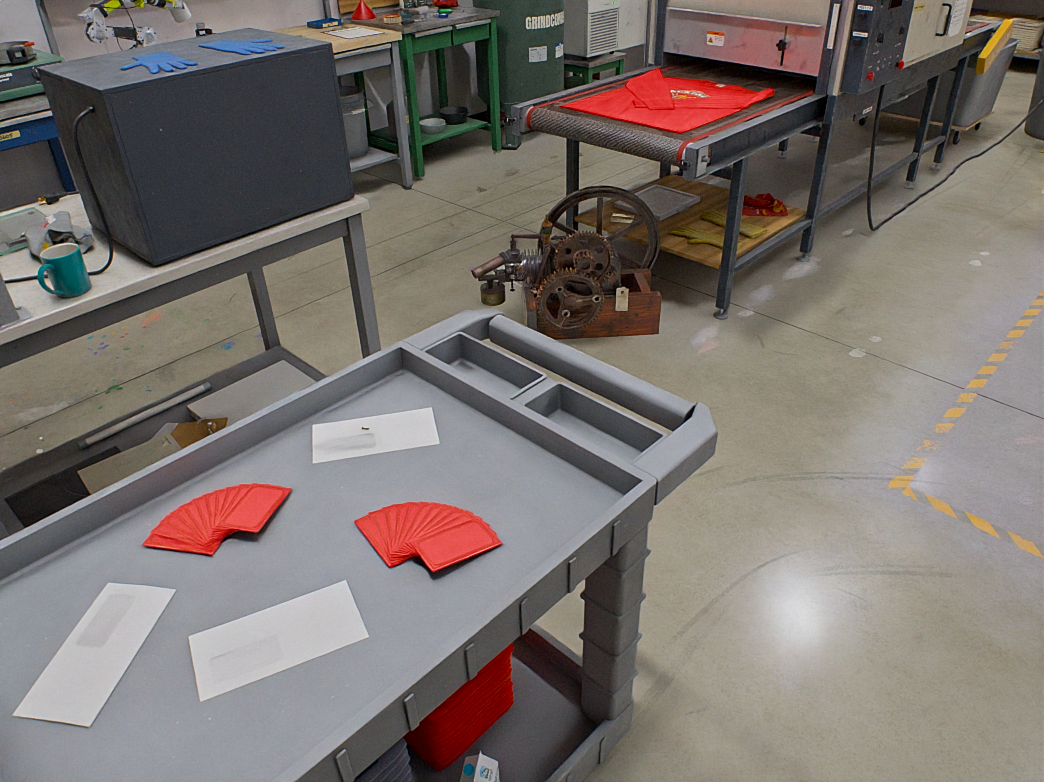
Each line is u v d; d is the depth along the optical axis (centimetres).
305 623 103.8
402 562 112.9
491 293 306.2
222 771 86.7
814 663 188.0
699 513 232.6
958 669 184.9
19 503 211.9
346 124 445.6
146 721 92.0
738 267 323.0
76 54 369.1
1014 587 205.3
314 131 189.6
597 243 293.5
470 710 142.6
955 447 255.1
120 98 154.1
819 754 168.4
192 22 403.3
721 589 208.2
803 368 296.7
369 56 413.8
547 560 105.4
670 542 223.1
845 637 194.0
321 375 263.6
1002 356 300.7
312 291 359.3
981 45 465.3
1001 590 204.6
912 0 319.6
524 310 316.0
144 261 177.4
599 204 315.0
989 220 413.9
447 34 454.5
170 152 165.8
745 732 173.5
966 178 468.9
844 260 374.8
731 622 199.1
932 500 234.4
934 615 198.7
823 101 331.0
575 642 195.2
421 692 91.8
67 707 93.2
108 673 97.4
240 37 194.1
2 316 151.9
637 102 313.2
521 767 145.0
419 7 476.1
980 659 187.0
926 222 412.5
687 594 207.1
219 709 93.3
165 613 105.7
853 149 517.5
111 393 292.9
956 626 195.5
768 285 354.3
